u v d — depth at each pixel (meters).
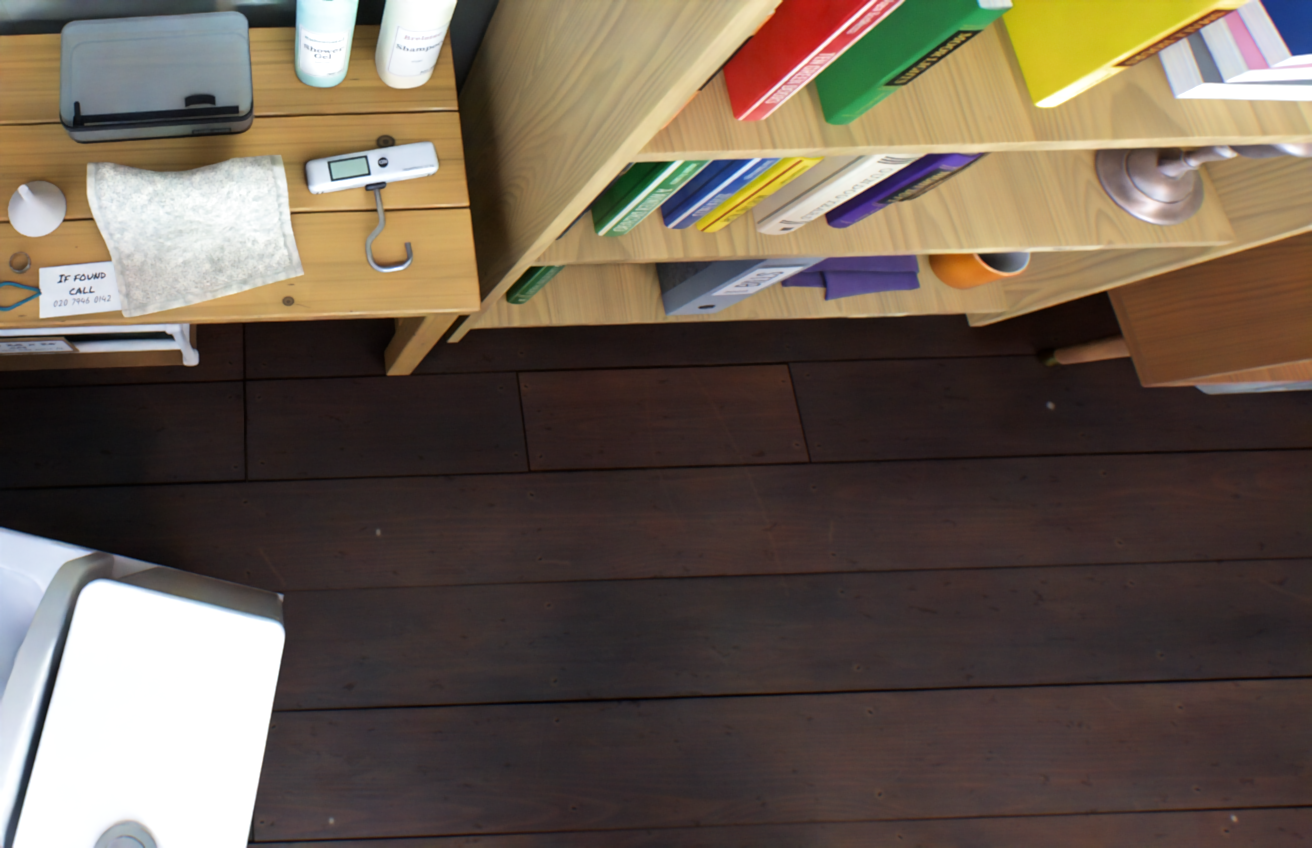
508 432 1.389
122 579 0.748
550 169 0.880
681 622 1.296
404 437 1.387
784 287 1.376
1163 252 1.126
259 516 1.348
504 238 1.060
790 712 1.257
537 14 0.906
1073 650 1.282
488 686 1.269
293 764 1.237
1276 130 0.743
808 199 0.945
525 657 1.281
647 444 1.382
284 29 1.074
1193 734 1.246
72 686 0.668
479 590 1.312
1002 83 0.759
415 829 1.210
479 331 1.444
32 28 1.140
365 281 0.965
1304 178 0.971
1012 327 1.444
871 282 1.358
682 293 1.301
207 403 1.407
